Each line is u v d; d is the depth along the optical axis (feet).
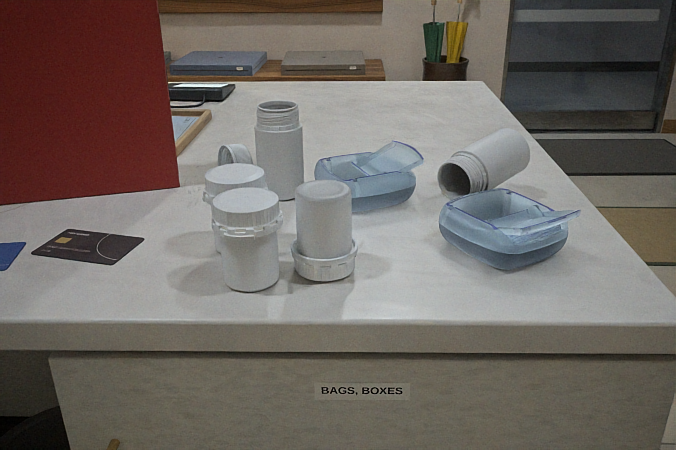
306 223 1.615
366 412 1.627
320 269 1.646
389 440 1.666
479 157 1.987
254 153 2.676
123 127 2.172
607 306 1.556
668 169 9.601
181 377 1.590
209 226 2.004
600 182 9.183
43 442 3.431
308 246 1.640
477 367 1.559
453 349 1.534
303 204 1.598
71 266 1.766
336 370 1.572
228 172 1.755
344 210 1.612
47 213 2.107
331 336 1.524
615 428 1.634
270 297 1.606
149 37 2.076
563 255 1.805
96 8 2.000
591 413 1.614
